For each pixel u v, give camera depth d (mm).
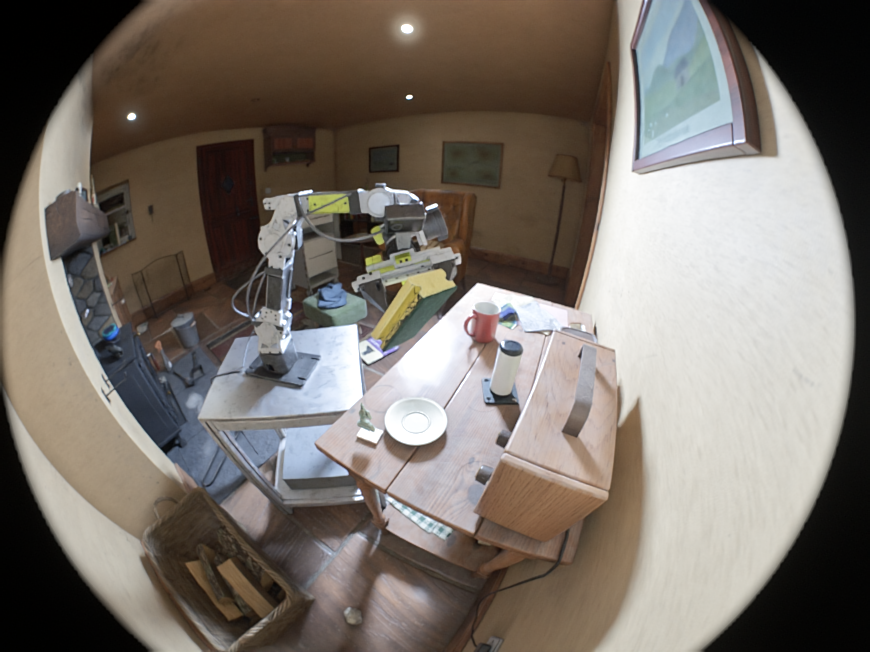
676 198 296
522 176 3010
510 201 3255
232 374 635
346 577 647
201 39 389
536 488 231
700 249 222
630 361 445
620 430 379
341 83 1754
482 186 3314
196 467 897
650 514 173
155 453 583
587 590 179
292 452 886
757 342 97
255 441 1136
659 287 367
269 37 689
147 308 2102
